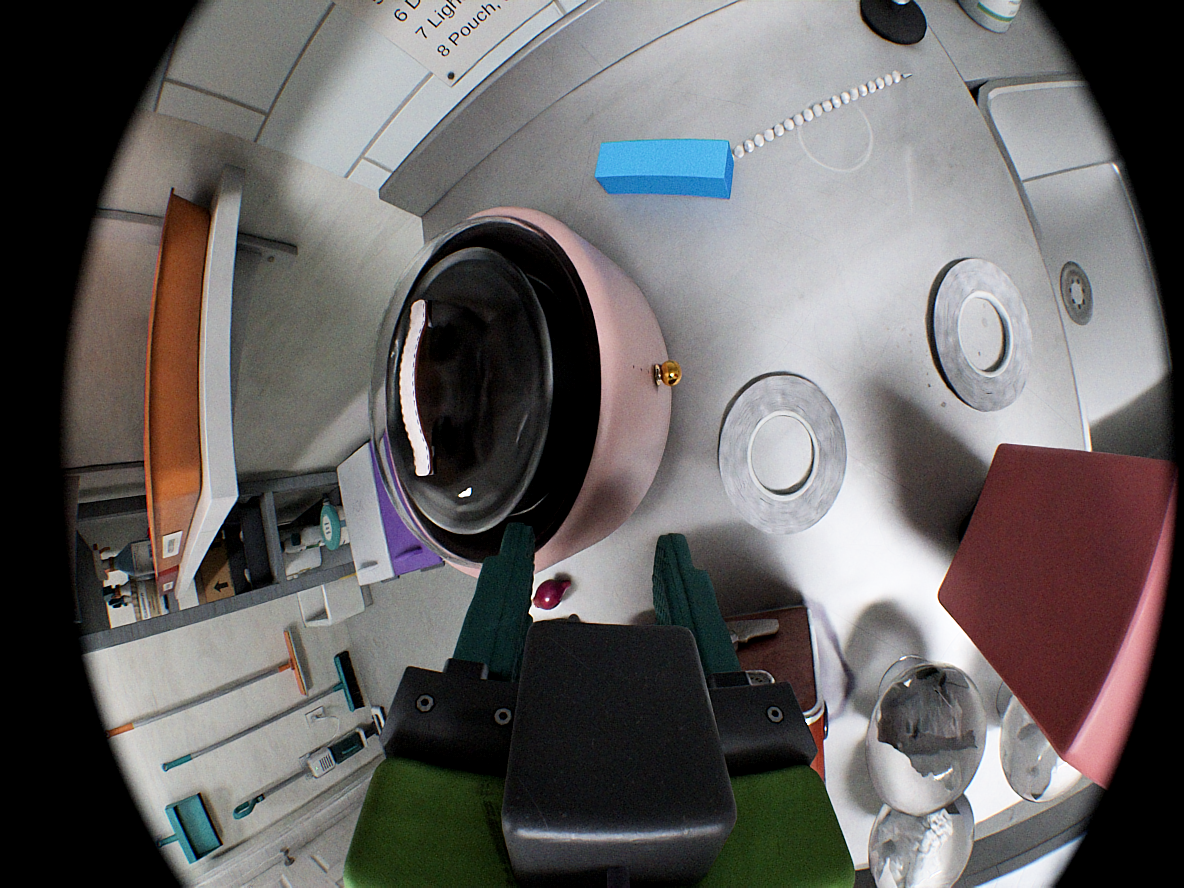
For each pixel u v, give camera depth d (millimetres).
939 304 191
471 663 94
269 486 838
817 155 221
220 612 623
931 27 166
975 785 181
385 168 291
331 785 1575
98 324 162
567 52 250
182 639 1064
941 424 201
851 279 220
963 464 195
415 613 1720
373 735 1956
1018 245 164
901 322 209
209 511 171
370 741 1922
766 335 245
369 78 203
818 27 206
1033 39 117
